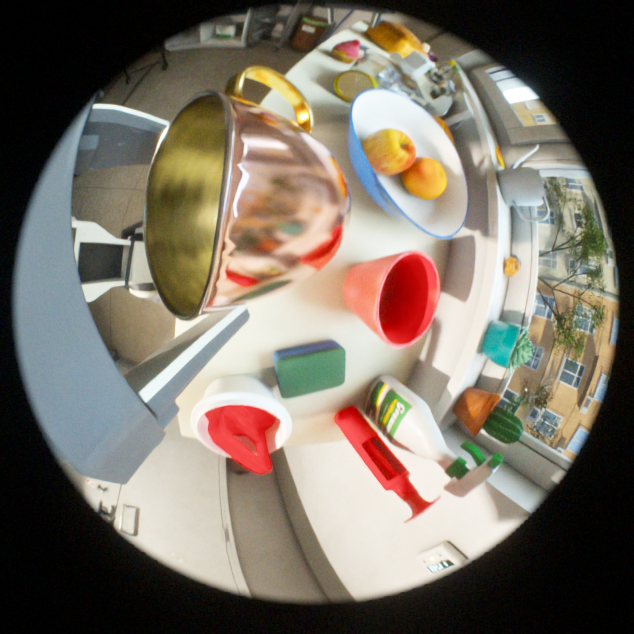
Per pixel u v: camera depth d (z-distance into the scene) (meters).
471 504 0.096
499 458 0.083
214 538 0.175
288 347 0.249
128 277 0.277
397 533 0.161
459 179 0.217
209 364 0.216
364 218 0.248
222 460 0.569
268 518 0.546
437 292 0.198
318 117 0.189
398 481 0.150
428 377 0.321
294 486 0.659
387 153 0.174
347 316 0.270
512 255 0.246
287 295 0.235
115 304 0.749
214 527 0.224
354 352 0.289
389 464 0.189
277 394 0.259
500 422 0.156
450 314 0.311
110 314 0.739
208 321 0.069
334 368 0.243
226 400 0.175
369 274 0.188
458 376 0.242
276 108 0.166
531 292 0.199
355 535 0.238
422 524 0.139
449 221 0.231
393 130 0.157
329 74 0.163
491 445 0.181
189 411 0.215
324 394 0.288
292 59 0.640
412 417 0.218
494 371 0.249
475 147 0.232
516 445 0.127
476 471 0.097
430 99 0.240
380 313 0.264
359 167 0.173
